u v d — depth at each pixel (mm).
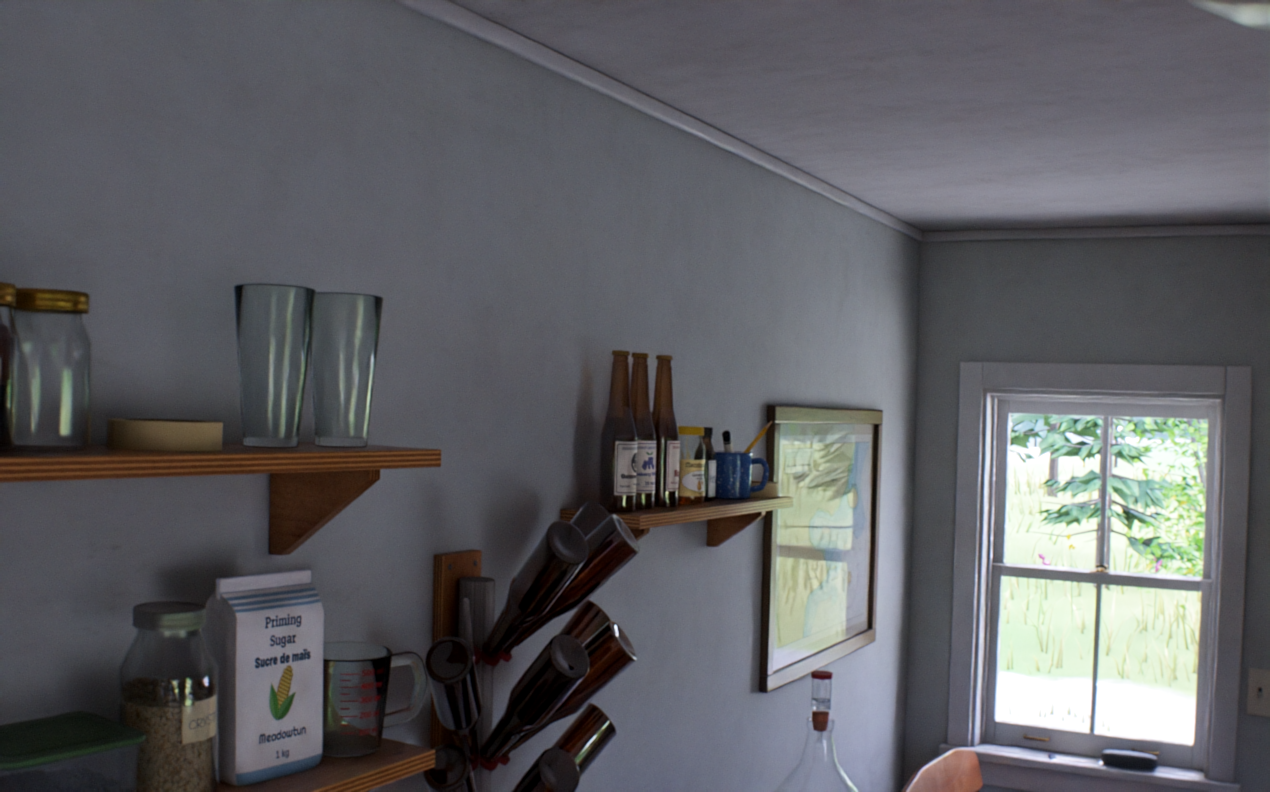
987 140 2437
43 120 1166
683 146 2352
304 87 1481
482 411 1814
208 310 1360
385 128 1613
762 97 2186
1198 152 2421
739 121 2380
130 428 1135
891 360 3492
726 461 2337
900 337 3562
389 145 1621
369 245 1592
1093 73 1913
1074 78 1950
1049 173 2731
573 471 2036
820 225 2986
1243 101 2009
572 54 1957
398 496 1654
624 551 2188
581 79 2000
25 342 1157
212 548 1372
